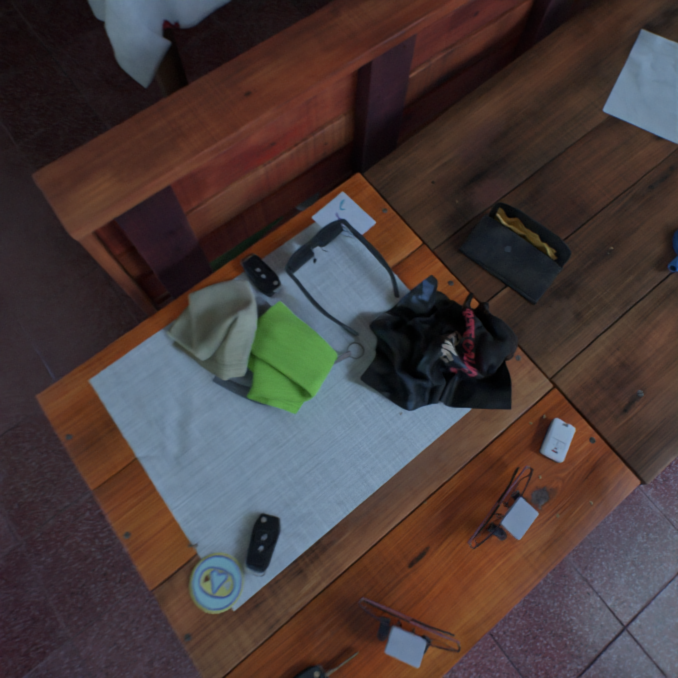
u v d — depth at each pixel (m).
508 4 1.042
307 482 0.747
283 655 0.680
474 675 1.327
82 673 1.329
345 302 0.833
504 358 0.724
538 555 0.718
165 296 1.176
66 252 1.701
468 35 1.052
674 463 1.490
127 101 1.891
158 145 0.749
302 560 0.716
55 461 1.494
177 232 0.876
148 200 0.770
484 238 0.843
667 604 1.377
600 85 0.974
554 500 0.740
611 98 0.963
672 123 0.946
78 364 1.583
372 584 0.706
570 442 0.754
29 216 1.743
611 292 0.843
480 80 1.222
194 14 1.180
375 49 0.808
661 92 0.967
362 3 0.834
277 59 0.798
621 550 1.418
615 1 1.040
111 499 0.741
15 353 1.594
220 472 0.751
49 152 1.823
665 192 0.902
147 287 1.019
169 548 0.721
